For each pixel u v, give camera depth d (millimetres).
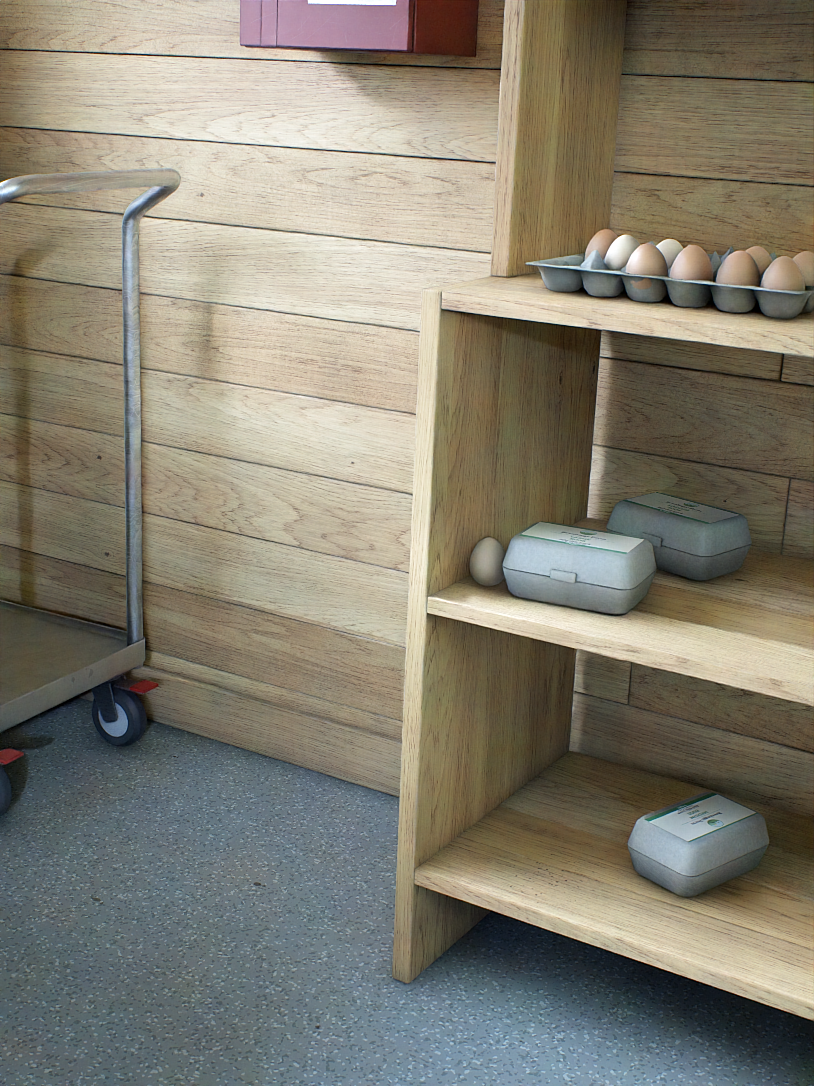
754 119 1857
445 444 1705
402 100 2100
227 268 2319
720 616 1710
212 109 2267
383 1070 1716
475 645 1862
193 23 2250
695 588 1801
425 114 2086
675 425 2001
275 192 2243
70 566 2637
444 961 1932
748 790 2065
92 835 2207
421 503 1709
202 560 2478
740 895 1806
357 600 2334
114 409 2503
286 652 2430
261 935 1972
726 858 1803
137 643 2450
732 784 2076
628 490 2057
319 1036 1771
